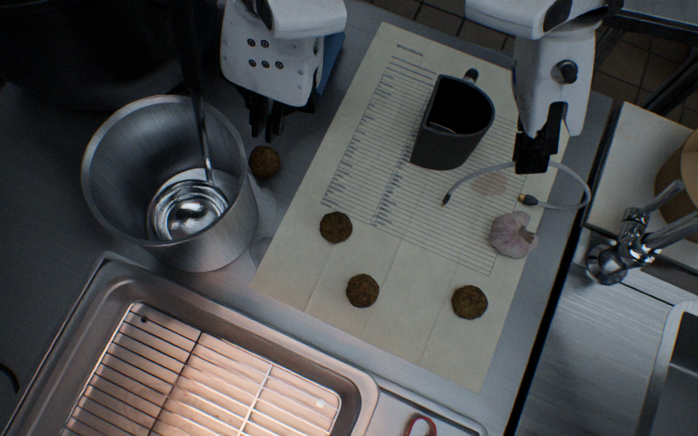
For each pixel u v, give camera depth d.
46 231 0.672
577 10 0.400
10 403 0.609
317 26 0.440
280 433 0.594
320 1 0.442
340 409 0.586
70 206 0.682
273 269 0.661
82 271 0.657
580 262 0.672
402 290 0.656
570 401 0.621
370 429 0.598
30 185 0.690
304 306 0.648
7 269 0.656
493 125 0.726
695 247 0.678
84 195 0.513
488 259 0.670
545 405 0.620
